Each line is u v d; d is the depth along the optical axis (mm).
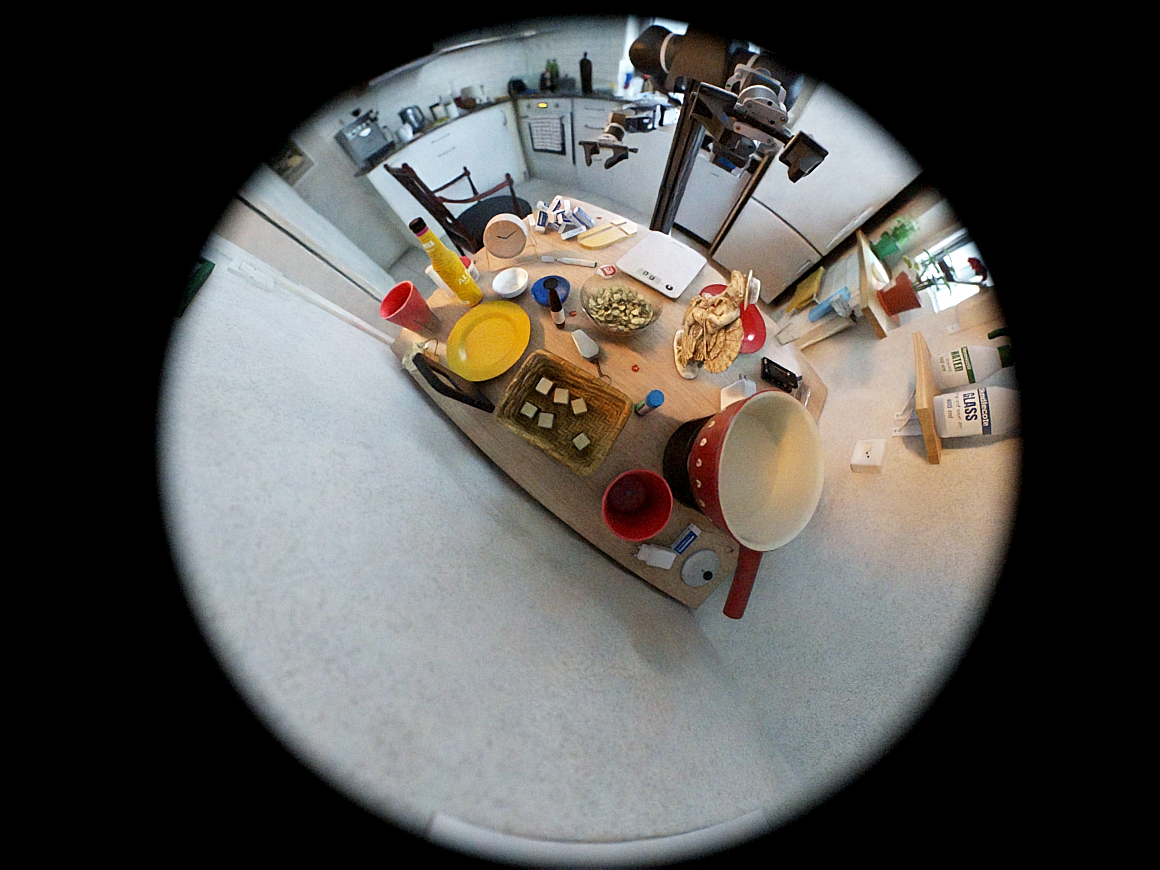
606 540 366
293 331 116
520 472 372
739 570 193
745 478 255
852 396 300
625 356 380
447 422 395
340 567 64
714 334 261
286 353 96
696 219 967
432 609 93
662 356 380
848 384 324
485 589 143
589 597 232
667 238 376
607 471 372
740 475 255
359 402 186
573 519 368
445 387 217
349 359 221
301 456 78
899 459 146
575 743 55
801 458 215
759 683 145
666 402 376
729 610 182
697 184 711
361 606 58
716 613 324
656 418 375
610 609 232
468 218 749
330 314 237
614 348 381
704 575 326
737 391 318
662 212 431
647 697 112
